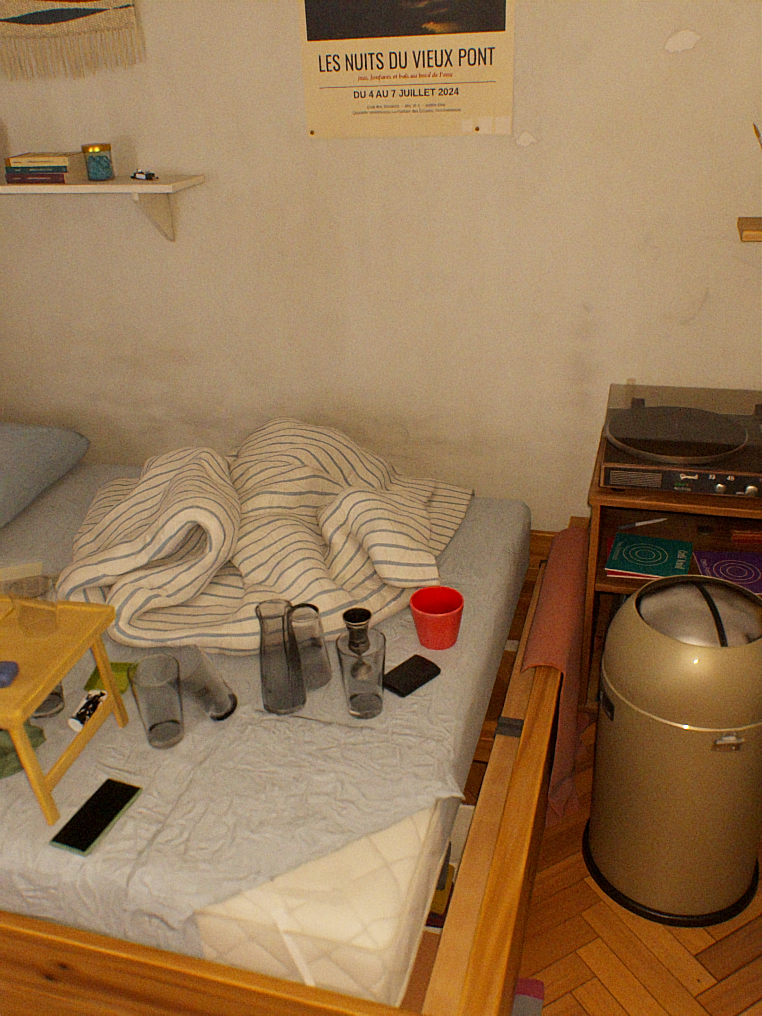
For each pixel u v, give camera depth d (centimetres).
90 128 236.8
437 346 236.9
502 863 143.0
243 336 251.4
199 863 135.4
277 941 130.3
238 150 228.4
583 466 240.5
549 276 220.8
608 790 185.1
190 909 129.7
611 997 172.5
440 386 241.7
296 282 239.9
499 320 229.2
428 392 243.4
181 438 272.6
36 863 139.8
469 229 221.2
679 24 190.2
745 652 161.3
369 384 247.2
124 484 245.3
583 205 211.4
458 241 223.2
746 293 210.1
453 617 177.1
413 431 249.9
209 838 140.3
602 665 181.6
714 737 164.0
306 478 206.9
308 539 193.1
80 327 265.0
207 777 152.1
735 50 189.5
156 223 235.3
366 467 228.4
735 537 218.9
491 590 201.3
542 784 186.0
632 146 203.0
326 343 245.4
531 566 249.9
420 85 209.3
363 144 219.2
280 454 212.5
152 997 139.6
